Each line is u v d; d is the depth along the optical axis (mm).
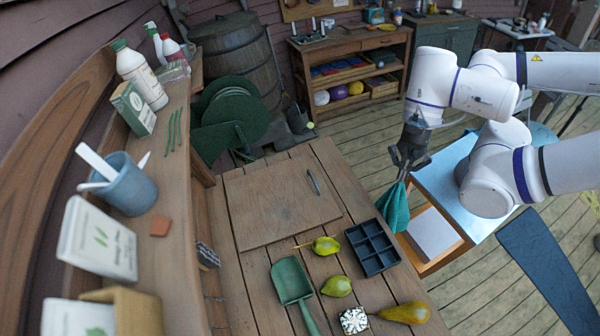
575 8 2180
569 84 306
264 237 740
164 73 720
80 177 353
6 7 197
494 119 402
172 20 1513
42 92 283
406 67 2095
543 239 1193
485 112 402
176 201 335
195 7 1539
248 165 981
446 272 1281
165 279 256
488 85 375
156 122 497
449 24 1861
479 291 1142
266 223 772
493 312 1029
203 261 545
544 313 897
